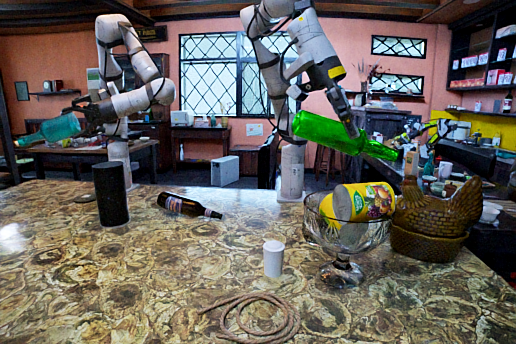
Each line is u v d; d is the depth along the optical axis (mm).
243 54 4563
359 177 3667
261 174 1988
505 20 3040
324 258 720
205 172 4790
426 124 2095
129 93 838
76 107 781
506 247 1074
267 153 1905
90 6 3245
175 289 583
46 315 476
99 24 826
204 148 4915
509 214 1223
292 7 553
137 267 653
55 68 4788
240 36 4360
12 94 5007
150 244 766
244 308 535
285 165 1106
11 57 4812
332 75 536
